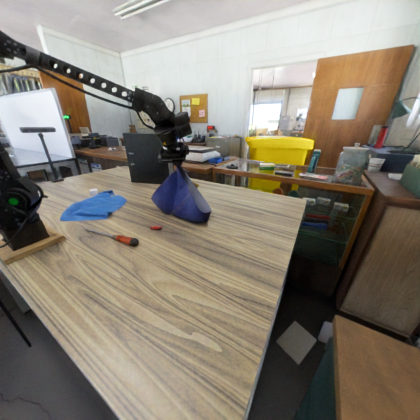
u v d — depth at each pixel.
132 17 2.617
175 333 0.347
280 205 0.900
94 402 0.859
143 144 1.103
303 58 2.448
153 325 0.360
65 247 0.583
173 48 3.310
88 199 0.896
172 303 0.405
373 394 0.351
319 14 2.239
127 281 0.460
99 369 0.295
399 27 1.975
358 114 2.321
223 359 0.309
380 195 0.924
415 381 0.369
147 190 1.085
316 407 0.509
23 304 1.226
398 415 0.326
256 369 0.297
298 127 7.669
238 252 0.567
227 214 0.805
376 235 0.967
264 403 0.861
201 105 3.421
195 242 0.613
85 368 0.296
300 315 1.259
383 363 0.397
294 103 7.531
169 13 2.514
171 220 0.751
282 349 1.068
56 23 2.793
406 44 1.992
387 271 1.001
